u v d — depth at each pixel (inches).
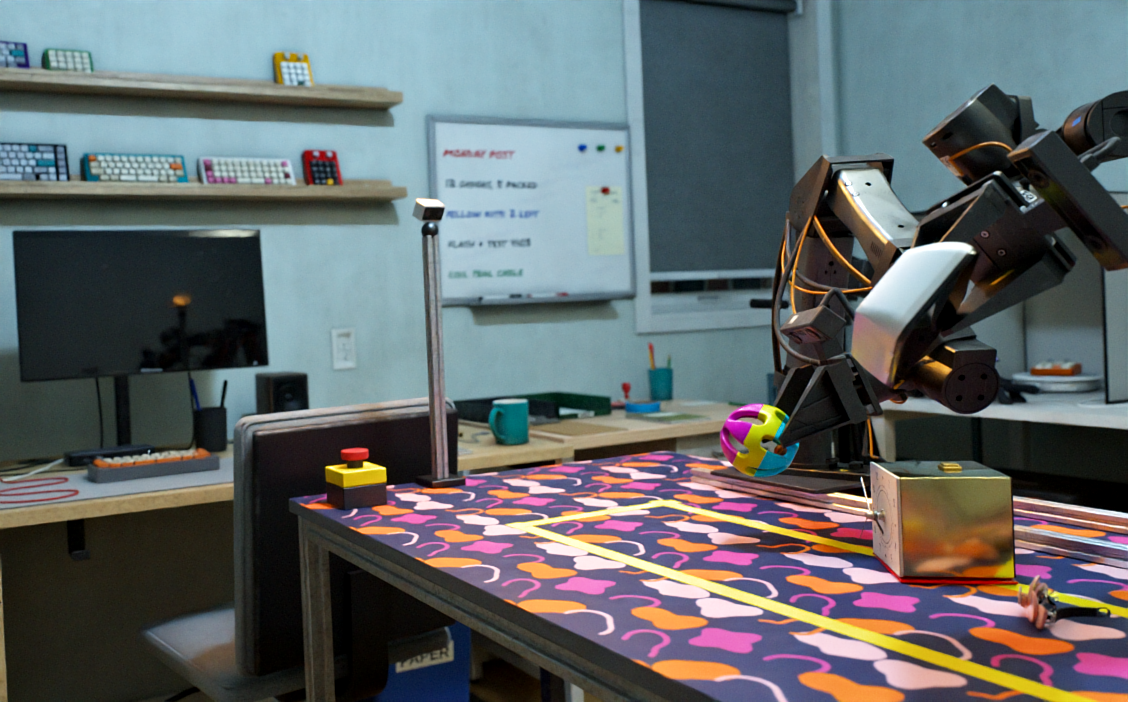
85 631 96.27
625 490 57.74
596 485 59.66
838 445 87.85
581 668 34.47
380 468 56.49
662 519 49.89
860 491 54.59
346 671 67.89
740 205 137.75
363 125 109.30
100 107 97.27
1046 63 115.33
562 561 42.73
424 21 112.63
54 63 93.70
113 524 97.48
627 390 116.42
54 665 95.03
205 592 101.35
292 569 62.91
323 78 107.32
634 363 125.01
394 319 110.73
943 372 40.18
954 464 38.62
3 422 93.25
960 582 36.99
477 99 115.53
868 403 42.57
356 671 65.13
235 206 103.02
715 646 31.68
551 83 119.97
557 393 114.97
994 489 36.85
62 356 82.72
